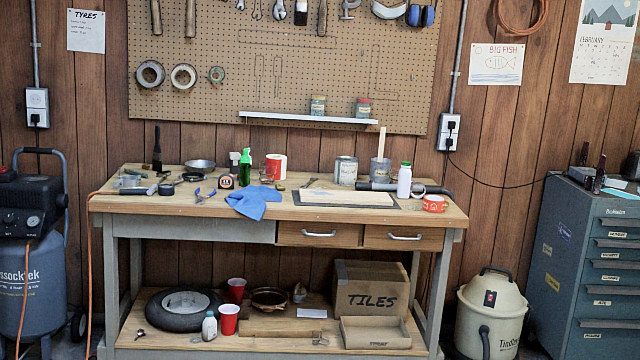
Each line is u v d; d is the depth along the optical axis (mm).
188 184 2681
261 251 3144
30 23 2753
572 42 2961
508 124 3053
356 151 3033
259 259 3155
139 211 2391
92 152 2936
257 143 2984
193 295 2951
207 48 2815
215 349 2635
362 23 2836
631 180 3048
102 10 2760
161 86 2848
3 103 2841
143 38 2782
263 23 2803
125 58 2826
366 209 2525
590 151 3125
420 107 2968
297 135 2988
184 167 2950
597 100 3052
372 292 2910
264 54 2842
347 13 2784
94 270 3105
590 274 2778
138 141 2938
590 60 2991
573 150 3117
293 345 2691
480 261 3253
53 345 2967
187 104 2880
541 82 3006
